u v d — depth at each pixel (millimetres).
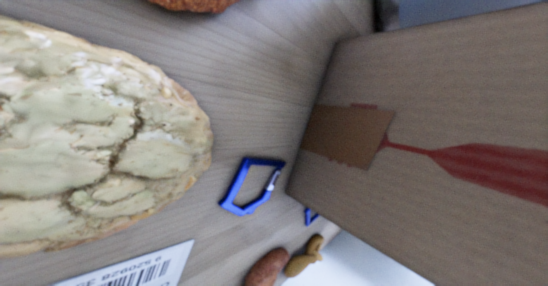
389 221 96
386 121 96
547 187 61
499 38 69
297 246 237
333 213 120
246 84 87
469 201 75
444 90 80
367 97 104
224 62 75
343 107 113
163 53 60
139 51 56
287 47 95
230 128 91
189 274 114
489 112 71
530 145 64
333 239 397
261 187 129
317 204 129
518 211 66
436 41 82
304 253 252
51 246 53
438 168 82
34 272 60
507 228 67
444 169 80
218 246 123
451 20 79
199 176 84
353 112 109
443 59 81
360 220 107
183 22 61
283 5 83
